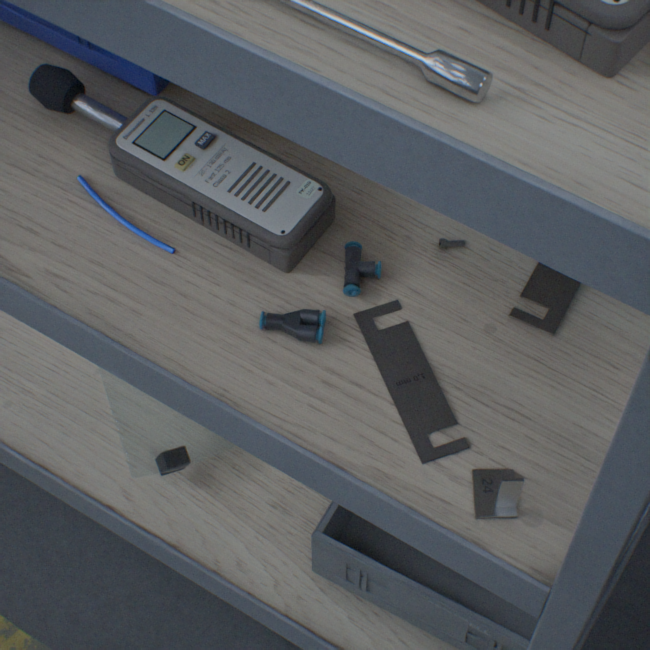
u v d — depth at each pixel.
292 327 0.811
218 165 0.852
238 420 0.778
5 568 1.288
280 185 0.843
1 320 1.203
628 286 0.476
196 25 0.503
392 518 0.760
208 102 0.920
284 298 0.833
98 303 0.831
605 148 0.486
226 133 0.867
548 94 0.500
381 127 0.486
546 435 0.782
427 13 0.523
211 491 1.113
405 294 0.835
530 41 0.515
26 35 0.954
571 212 0.462
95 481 1.118
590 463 0.772
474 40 0.515
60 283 0.839
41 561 1.292
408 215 0.868
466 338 0.818
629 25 0.488
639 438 0.548
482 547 0.745
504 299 0.833
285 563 1.079
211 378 0.803
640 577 1.283
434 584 1.057
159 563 1.291
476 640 1.003
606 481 0.591
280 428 0.785
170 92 0.925
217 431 0.811
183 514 1.102
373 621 1.053
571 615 0.723
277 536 1.091
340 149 0.512
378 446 0.778
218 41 0.503
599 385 0.800
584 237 0.469
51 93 0.891
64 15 0.550
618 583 1.280
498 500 0.748
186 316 0.826
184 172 0.849
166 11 0.507
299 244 0.832
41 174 0.886
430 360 0.809
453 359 0.810
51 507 1.322
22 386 1.166
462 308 0.830
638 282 0.471
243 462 1.127
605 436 0.782
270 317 0.814
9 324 1.201
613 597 1.273
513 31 0.517
